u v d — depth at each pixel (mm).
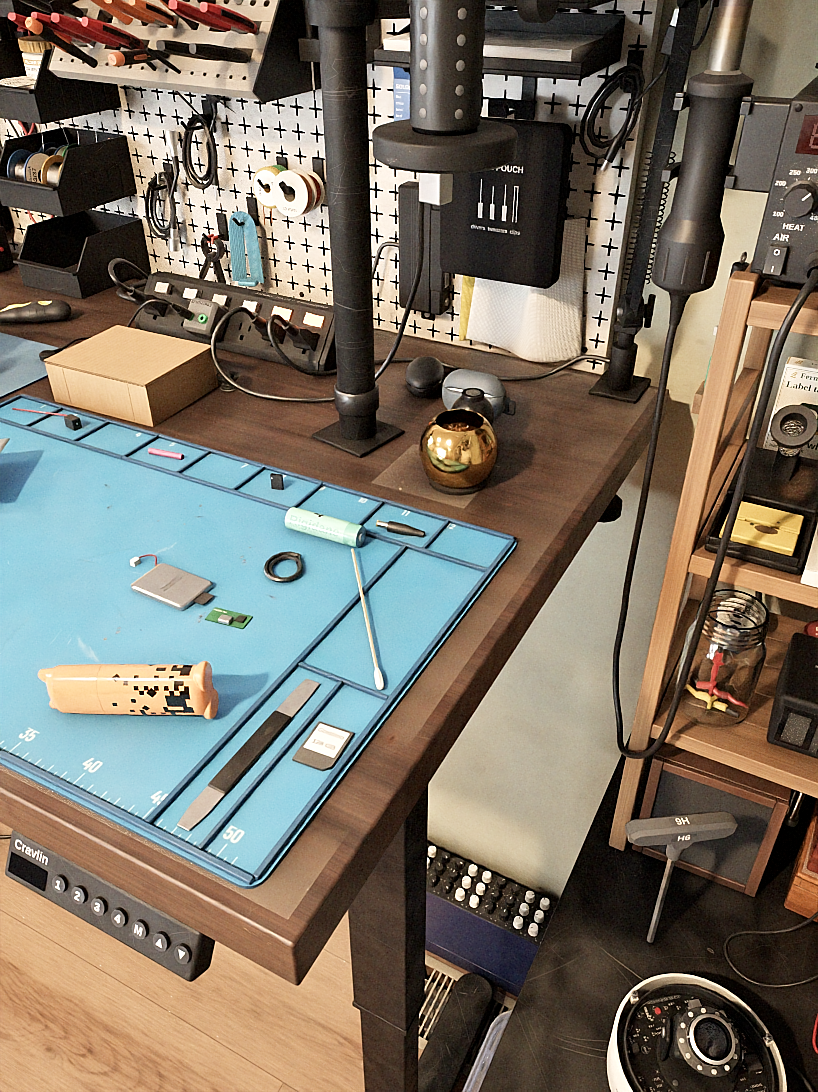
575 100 854
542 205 852
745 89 594
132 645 586
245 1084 1485
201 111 1058
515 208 866
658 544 1090
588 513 735
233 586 638
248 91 875
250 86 874
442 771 1538
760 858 884
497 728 1411
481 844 1594
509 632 612
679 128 844
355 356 770
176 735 520
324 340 943
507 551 673
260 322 927
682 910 907
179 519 711
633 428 848
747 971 857
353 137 670
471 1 554
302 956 430
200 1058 1518
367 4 624
